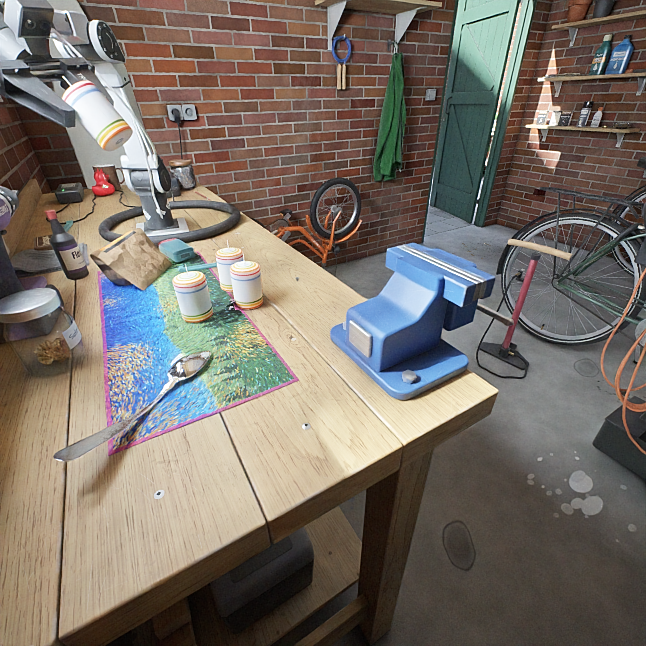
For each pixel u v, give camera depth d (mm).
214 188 2167
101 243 903
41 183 1594
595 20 2489
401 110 2422
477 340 1994
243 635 728
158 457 355
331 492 332
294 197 2464
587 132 2855
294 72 2092
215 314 590
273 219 2461
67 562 275
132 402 420
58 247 677
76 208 1214
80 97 453
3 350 516
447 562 1046
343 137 2441
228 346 513
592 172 2903
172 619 662
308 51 2078
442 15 2395
